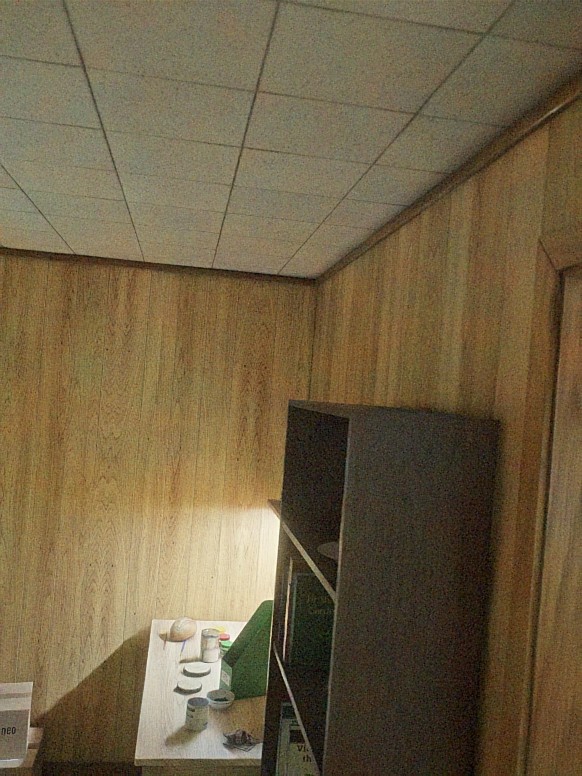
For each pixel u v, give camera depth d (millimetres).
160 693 2440
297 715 1559
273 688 1986
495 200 1420
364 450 1256
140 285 3203
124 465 3199
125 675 3208
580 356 1133
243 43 1098
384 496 1262
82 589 3177
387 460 1262
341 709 1254
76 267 3160
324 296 3143
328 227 2266
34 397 3138
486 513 1291
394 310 2058
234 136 1511
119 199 2119
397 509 1266
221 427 3263
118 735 3206
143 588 3217
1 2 1032
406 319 1940
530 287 1246
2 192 2140
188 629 2950
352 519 1254
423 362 1772
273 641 1980
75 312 3162
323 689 1683
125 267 3178
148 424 3213
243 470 3280
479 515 1289
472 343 1479
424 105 1282
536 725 1128
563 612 1133
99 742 3194
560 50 1045
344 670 1254
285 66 1167
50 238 2813
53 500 3155
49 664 3159
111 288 3184
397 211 2009
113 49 1153
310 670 1793
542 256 1181
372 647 1261
